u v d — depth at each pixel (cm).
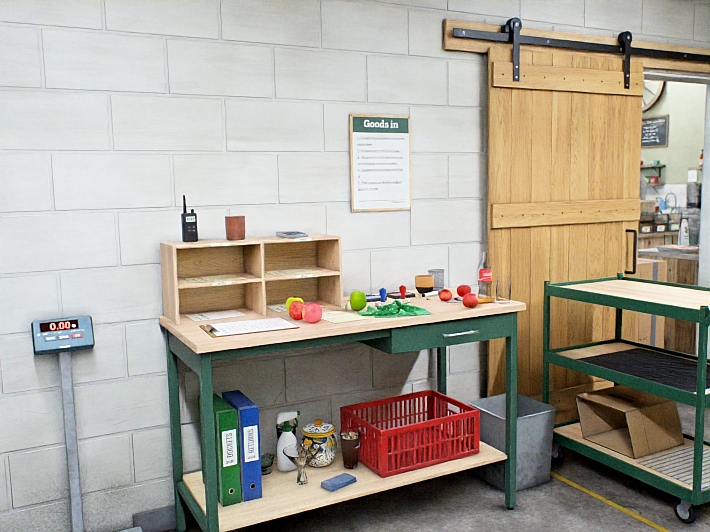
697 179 1052.5
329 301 294.1
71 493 260.4
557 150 357.3
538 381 367.1
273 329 239.9
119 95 260.2
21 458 256.5
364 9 304.3
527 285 356.8
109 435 271.1
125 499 276.2
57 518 264.7
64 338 251.0
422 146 325.5
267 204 292.4
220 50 276.3
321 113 300.0
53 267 255.2
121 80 259.9
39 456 259.4
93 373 265.6
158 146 268.7
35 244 251.6
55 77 249.2
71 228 256.8
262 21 283.2
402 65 316.1
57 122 251.0
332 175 305.0
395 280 325.9
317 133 299.6
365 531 280.1
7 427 253.2
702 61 404.4
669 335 494.0
